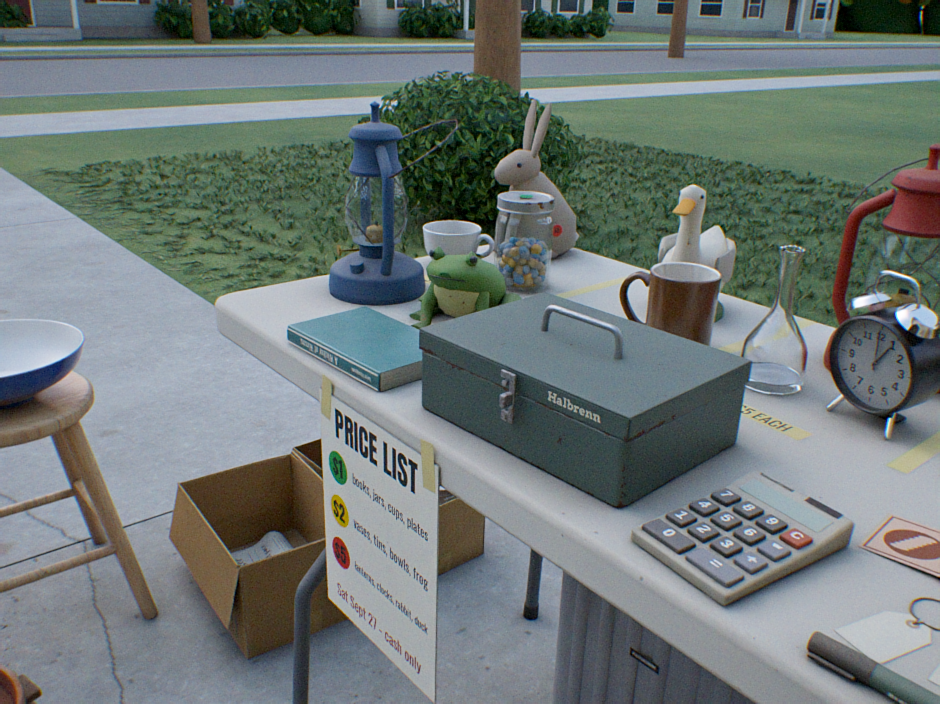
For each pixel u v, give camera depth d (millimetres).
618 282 1254
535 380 717
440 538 1763
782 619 565
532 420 731
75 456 1518
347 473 926
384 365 889
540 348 777
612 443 669
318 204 4961
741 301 1188
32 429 1413
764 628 556
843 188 5844
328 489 972
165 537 1898
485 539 1924
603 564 636
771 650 538
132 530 1919
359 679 1515
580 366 740
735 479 734
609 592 637
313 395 956
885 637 550
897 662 530
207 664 1539
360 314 1032
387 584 910
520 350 771
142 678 1502
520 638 1625
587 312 872
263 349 1035
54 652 1555
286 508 1903
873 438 812
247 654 1548
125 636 1600
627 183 5857
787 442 800
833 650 519
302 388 975
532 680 1524
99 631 1610
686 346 791
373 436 863
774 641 545
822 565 622
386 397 869
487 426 777
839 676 517
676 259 1067
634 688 1201
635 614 620
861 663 508
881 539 653
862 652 536
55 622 1630
